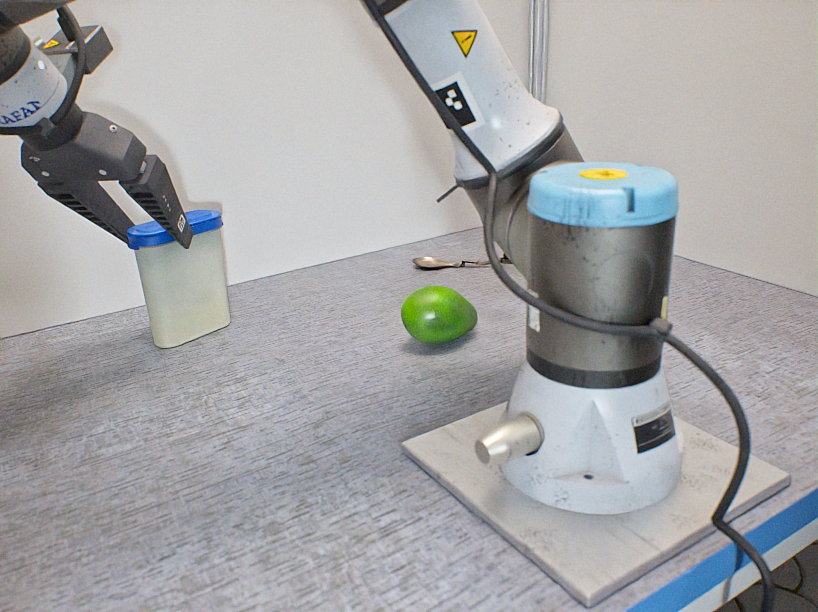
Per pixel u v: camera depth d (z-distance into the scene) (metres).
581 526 0.461
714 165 0.877
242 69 0.847
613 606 0.411
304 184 0.934
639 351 0.452
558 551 0.441
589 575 0.422
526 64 1.070
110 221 0.698
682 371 0.663
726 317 0.769
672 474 0.483
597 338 0.446
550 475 0.473
